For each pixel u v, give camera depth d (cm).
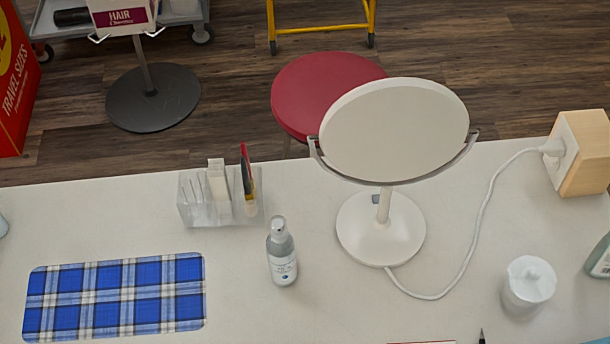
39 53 255.9
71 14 246.0
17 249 99.1
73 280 95.6
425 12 281.9
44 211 104.0
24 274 96.2
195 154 229.8
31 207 104.5
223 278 96.2
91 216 103.4
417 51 264.8
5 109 217.8
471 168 109.5
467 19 279.0
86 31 247.8
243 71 257.4
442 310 92.6
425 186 107.1
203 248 99.6
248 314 92.4
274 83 159.7
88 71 259.1
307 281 95.9
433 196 105.7
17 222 102.5
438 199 105.3
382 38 270.1
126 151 231.0
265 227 102.1
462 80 253.8
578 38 272.1
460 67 258.7
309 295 94.4
